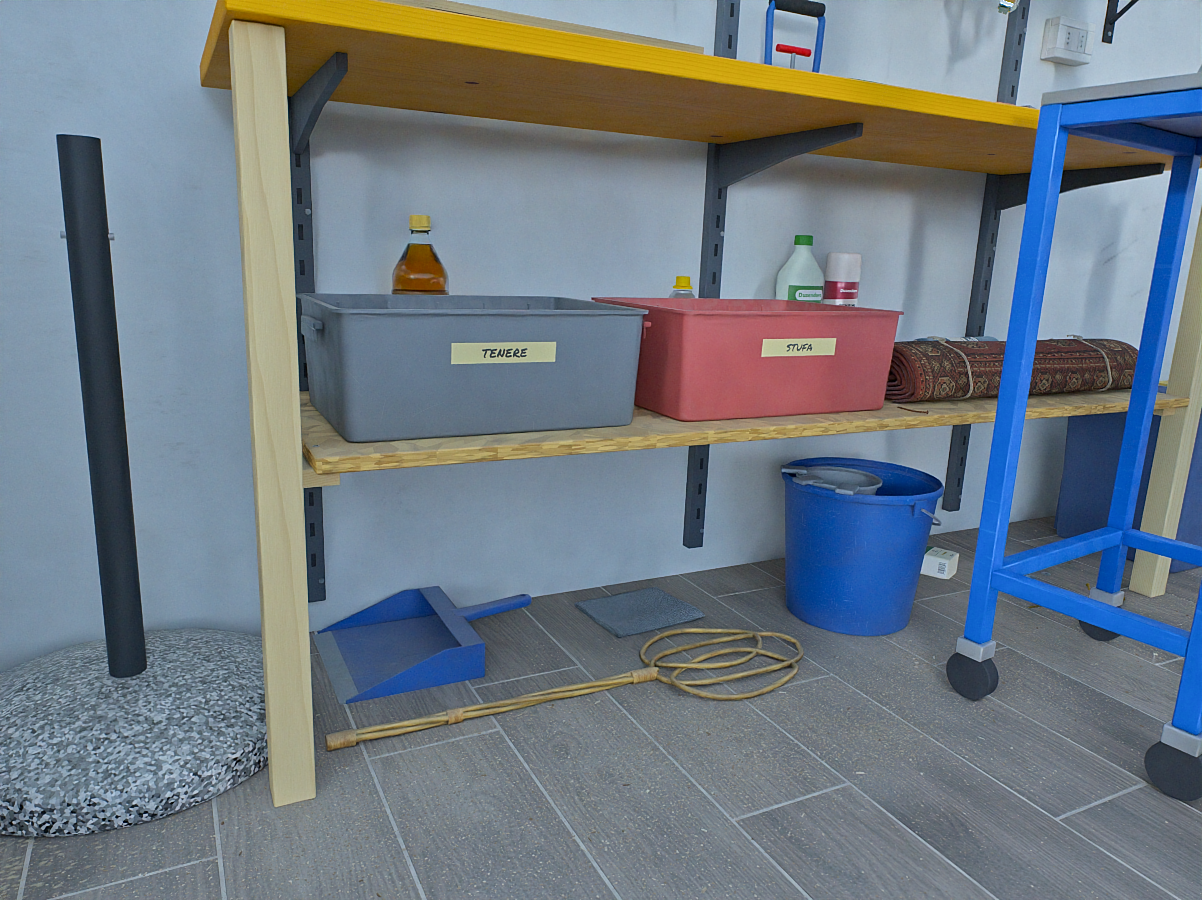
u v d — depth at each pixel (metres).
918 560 1.450
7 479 1.160
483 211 1.373
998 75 1.804
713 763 1.075
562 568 1.585
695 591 1.623
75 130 1.110
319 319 1.024
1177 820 0.999
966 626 1.246
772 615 1.528
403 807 0.967
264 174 0.814
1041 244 1.106
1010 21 1.772
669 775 1.046
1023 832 0.966
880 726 1.175
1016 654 1.412
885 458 1.900
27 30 1.067
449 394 0.990
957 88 1.761
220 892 0.832
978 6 1.739
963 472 1.988
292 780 0.960
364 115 1.262
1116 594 1.444
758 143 1.417
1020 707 1.242
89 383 0.975
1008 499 1.191
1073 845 0.948
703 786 1.027
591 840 0.924
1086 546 1.358
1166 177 2.126
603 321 1.055
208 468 1.271
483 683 1.250
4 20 1.055
